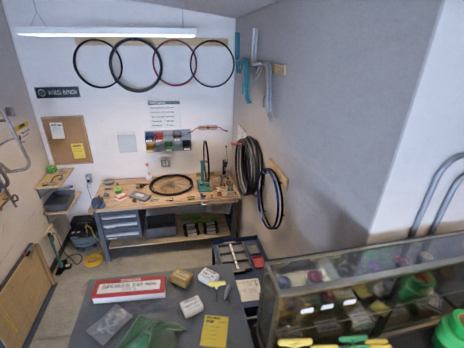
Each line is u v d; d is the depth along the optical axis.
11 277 2.329
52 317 2.667
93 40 2.762
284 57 1.791
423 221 1.135
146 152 3.347
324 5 1.272
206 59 3.169
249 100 2.548
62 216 3.620
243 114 3.007
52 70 2.894
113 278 1.331
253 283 2.187
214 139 3.664
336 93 1.241
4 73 2.528
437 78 0.818
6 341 2.172
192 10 2.874
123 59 2.991
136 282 1.242
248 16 2.533
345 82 1.167
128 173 3.642
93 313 1.148
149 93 3.219
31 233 2.826
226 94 3.411
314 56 1.408
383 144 0.973
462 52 0.793
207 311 1.177
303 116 1.590
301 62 1.558
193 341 1.050
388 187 0.994
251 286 2.158
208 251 3.642
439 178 0.996
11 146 2.581
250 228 3.056
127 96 3.184
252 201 2.889
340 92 1.210
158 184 3.523
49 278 2.969
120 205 3.042
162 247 3.691
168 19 2.896
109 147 3.425
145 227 3.468
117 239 3.484
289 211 1.903
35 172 3.002
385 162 0.970
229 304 1.212
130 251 3.599
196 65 3.063
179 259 3.490
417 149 0.937
